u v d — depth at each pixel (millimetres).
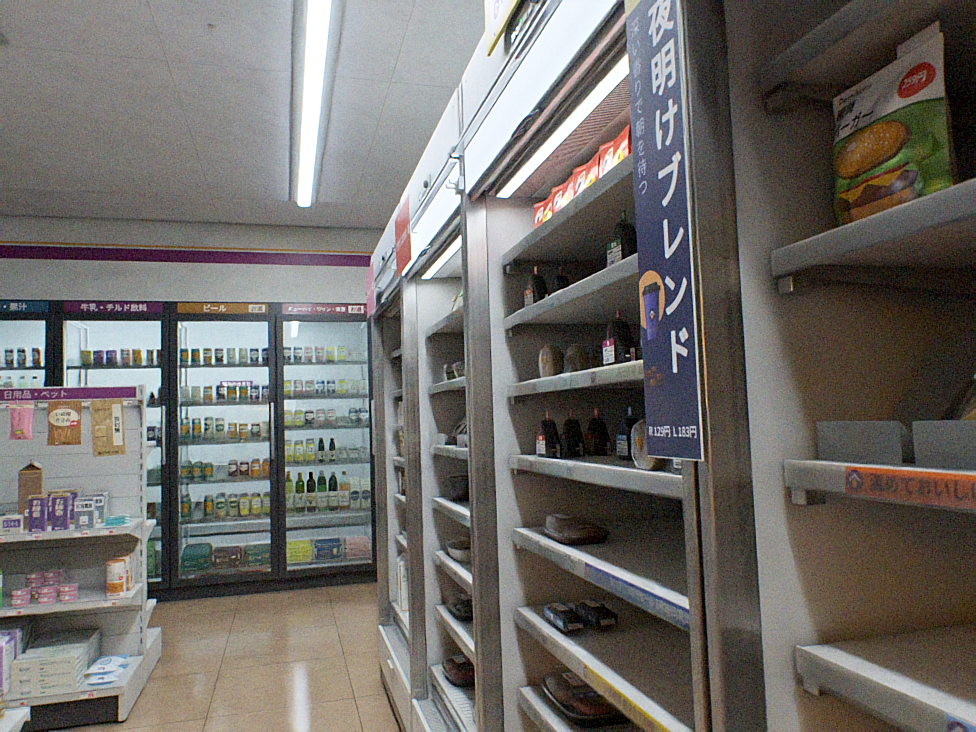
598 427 1477
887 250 680
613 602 1588
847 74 730
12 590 2983
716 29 739
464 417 2461
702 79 730
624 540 1389
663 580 1047
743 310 726
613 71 1033
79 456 3322
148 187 4451
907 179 609
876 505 751
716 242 719
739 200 735
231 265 5272
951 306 799
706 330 708
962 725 528
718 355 710
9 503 3235
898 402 769
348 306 5478
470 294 1605
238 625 4321
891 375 770
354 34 2782
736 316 719
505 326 1613
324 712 2970
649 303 759
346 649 3790
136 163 4045
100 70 2991
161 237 5157
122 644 3310
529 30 1126
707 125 727
